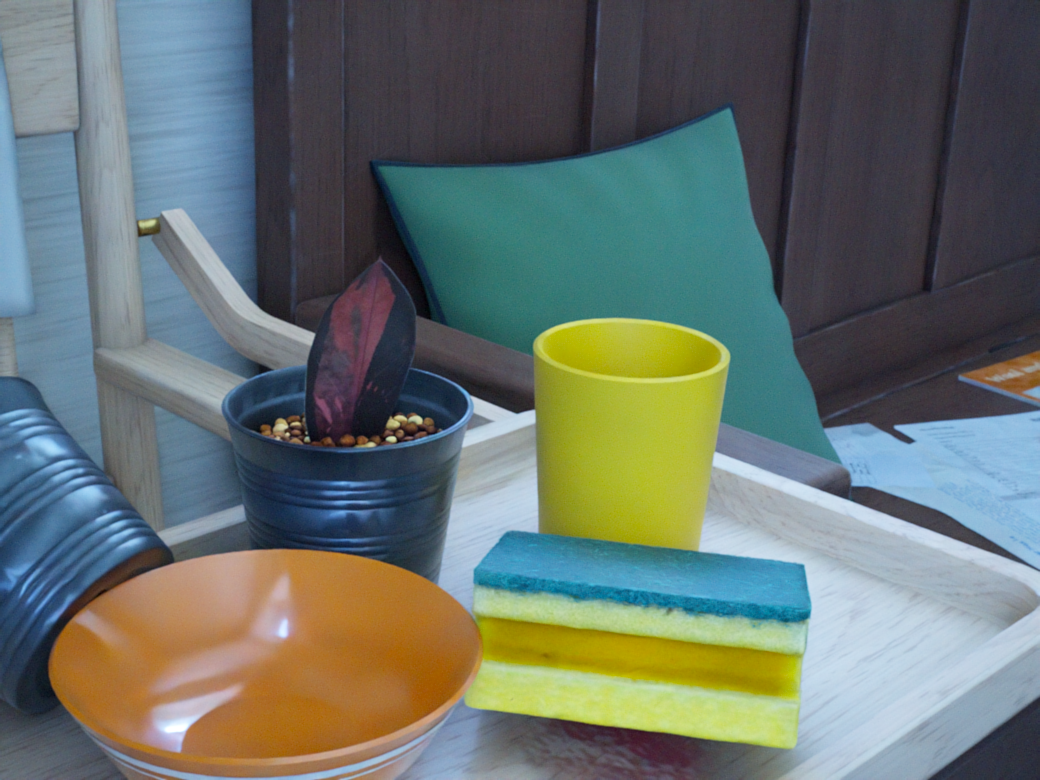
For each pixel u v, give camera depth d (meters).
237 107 1.102
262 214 1.109
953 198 1.772
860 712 0.519
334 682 0.496
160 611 0.493
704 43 1.396
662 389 0.544
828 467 0.851
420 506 0.544
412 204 1.154
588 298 1.187
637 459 0.554
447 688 0.461
